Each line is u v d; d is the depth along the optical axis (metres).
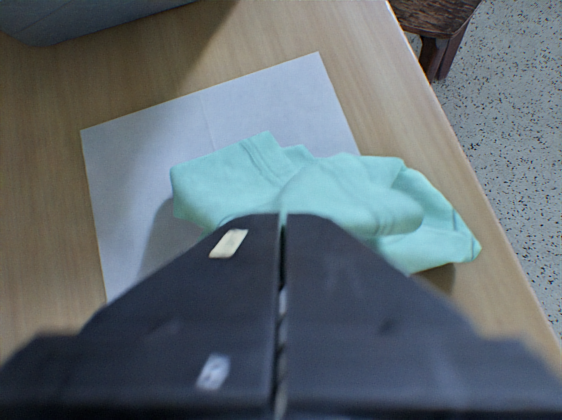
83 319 0.262
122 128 0.300
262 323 0.064
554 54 1.102
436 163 0.267
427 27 0.646
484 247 0.248
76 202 0.287
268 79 0.298
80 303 0.265
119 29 0.329
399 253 0.188
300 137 0.282
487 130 1.059
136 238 0.273
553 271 0.941
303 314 0.067
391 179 0.246
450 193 0.260
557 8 1.143
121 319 0.066
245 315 0.066
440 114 0.276
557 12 1.139
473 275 0.244
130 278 0.265
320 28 0.308
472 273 0.244
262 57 0.306
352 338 0.051
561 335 0.900
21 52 0.333
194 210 0.202
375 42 0.299
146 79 0.312
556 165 1.013
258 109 0.292
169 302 0.071
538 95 1.073
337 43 0.302
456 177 0.262
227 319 0.065
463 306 0.239
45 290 0.270
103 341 0.050
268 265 0.085
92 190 0.287
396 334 0.052
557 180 1.001
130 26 0.329
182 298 0.072
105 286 0.265
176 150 0.289
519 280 0.240
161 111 0.300
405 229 0.155
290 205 0.135
